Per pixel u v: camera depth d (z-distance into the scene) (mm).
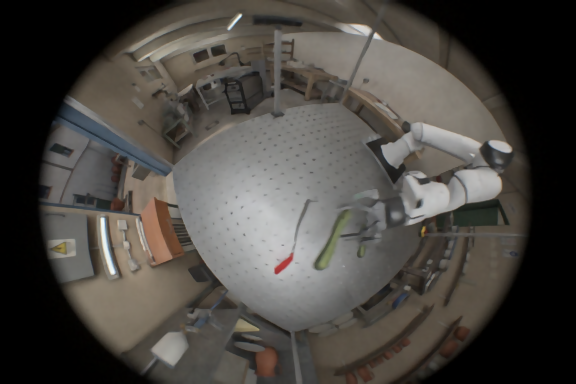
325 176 504
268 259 430
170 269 533
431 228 978
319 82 1513
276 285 404
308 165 510
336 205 481
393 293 579
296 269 424
